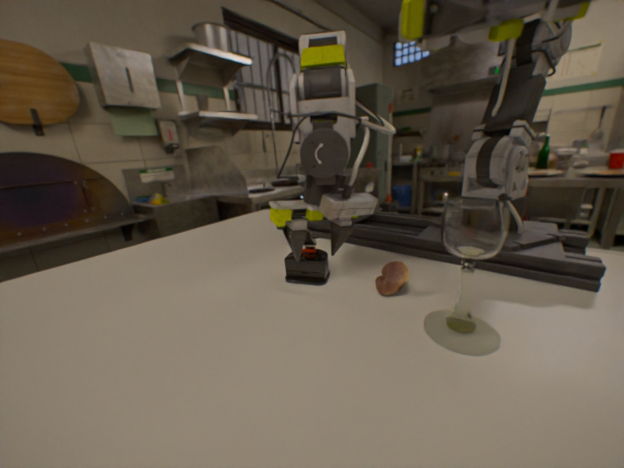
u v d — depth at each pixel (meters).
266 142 2.335
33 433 0.218
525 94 0.403
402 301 0.365
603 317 0.306
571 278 0.365
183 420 0.220
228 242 0.668
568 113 2.895
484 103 3.321
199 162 1.683
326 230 0.640
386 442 0.193
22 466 0.194
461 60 2.804
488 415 0.207
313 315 0.348
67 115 1.257
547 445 0.184
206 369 0.271
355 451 0.189
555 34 0.373
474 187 0.490
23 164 1.162
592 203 2.911
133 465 0.190
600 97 2.721
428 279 0.419
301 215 0.397
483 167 0.427
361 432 0.201
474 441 0.190
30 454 0.202
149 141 1.598
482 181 0.439
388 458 0.183
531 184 1.414
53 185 1.247
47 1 1.198
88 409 0.236
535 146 2.794
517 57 0.417
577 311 0.320
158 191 1.665
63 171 1.268
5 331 0.360
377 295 0.384
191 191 1.850
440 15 0.212
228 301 0.396
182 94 1.709
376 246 0.553
